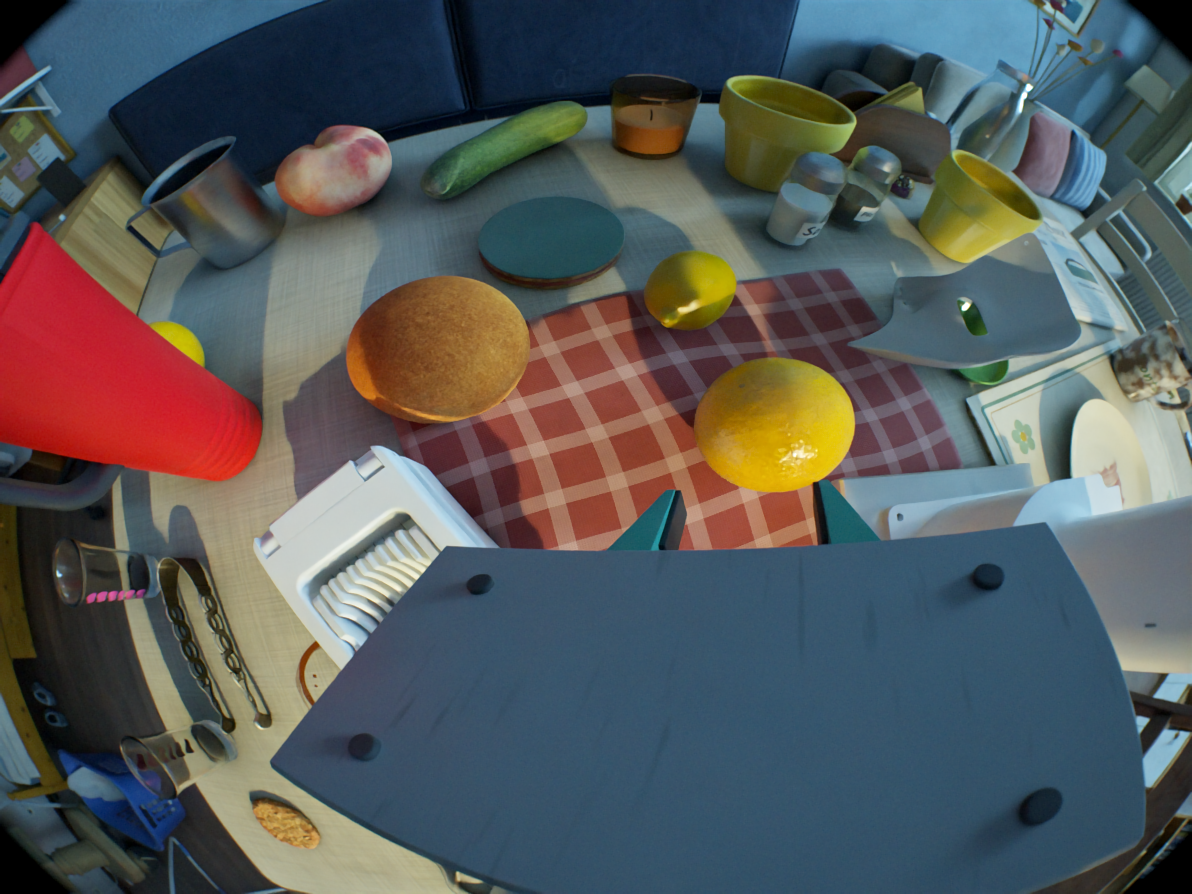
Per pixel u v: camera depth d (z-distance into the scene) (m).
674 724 0.052
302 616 0.159
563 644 0.071
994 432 0.244
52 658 0.678
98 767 0.427
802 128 0.217
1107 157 0.766
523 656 0.070
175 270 0.282
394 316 0.195
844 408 0.173
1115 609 0.076
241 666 0.187
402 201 0.296
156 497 0.219
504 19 0.510
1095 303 0.294
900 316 0.266
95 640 0.752
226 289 0.271
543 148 0.306
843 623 0.060
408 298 0.200
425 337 0.193
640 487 0.231
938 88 0.615
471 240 0.281
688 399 0.247
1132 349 0.241
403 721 0.059
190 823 0.553
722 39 0.624
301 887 0.125
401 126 0.745
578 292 0.268
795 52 0.737
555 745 0.052
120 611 0.803
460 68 0.629
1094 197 0.837
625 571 0.086
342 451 0.233
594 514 0.227
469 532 0.195
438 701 0.063
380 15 0.412
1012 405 0.251
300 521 0.171
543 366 0.251
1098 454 0.236
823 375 0.179
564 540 0.222
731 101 0.226
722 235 0.288
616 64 0.689
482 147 0.270
